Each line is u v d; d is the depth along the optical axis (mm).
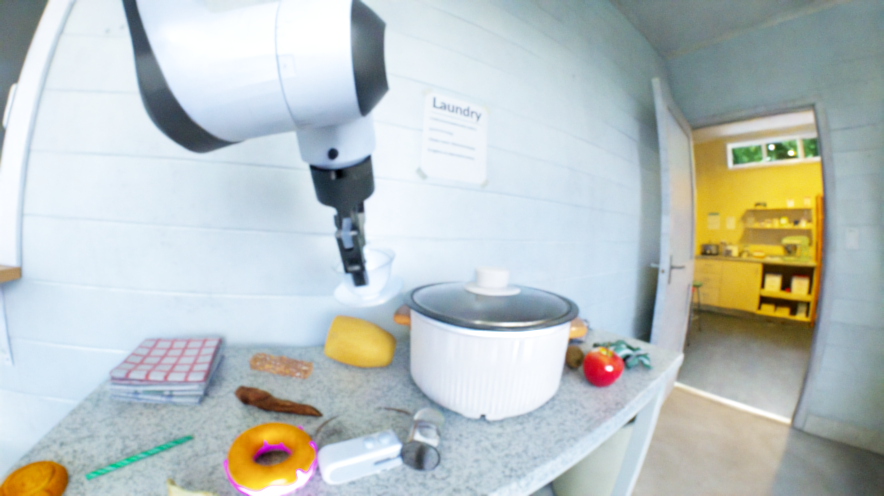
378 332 492
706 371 1641
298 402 349
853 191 678
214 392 319
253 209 520
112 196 370
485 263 798
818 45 742
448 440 306
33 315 260
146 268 406
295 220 562
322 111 164
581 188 1027
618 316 1203
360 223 328
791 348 1598
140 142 397
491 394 335
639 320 1340
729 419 1037
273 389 368
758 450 738
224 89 129
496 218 817
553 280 947
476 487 227
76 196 327
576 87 1039
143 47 99
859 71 567
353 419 333
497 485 229
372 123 280
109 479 120
